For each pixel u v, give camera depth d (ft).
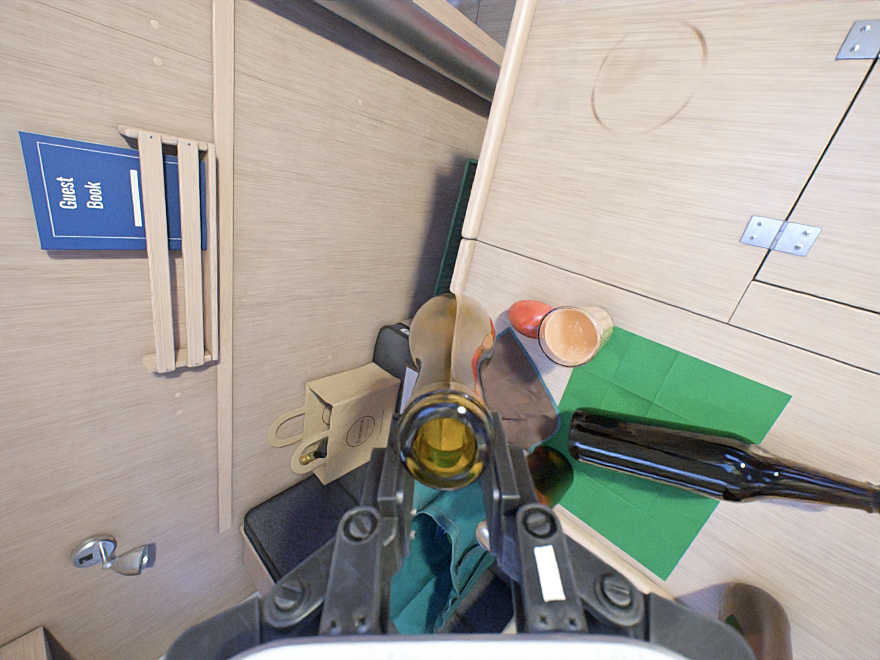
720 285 1.303
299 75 2.460
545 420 1.838
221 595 3.922
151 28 1.868
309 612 0.281
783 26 1.110
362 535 0.321
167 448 2.823
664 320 1.433
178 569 3.363
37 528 2.390
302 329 3.311
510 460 0.375
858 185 1.061
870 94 1.022
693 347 1.384
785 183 1.158
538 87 1.616
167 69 1.973
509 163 1.759
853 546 1.182
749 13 1.154
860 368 1.124
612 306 1.551
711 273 1.315
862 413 1.124
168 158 2.026
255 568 3.680
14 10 1.552
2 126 1.649
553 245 1.678
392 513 0.347
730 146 1.230
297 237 2.917
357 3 2.219
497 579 3.438
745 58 1.175
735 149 1.223
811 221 1.133
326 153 2.816
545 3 1.544
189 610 3.668
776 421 1.260
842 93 1.055
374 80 2.866
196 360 2.495
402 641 0.231
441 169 3.797
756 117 1.179
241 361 2.991
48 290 1.976
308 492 3.937
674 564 1.543
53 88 1.713
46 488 2.337
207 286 2.448
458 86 3.519
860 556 1.175
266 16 2.199
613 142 1.456
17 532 2.317
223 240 2.495
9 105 1.640
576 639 0.230
